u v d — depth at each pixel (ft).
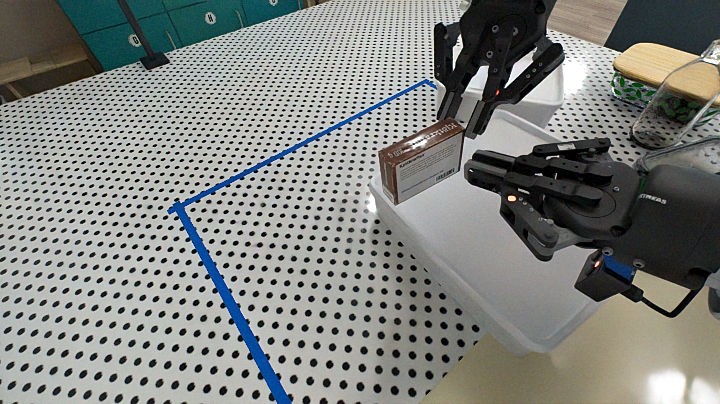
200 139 2.089
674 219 0.626
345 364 1.199
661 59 2.070
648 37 4.693
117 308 1.369
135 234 1.616
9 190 1.847
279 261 1.490
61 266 1.511
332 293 1.380
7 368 1.230
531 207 0.788
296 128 2.130
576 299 1.128
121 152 2.031
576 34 8.946
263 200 1.733
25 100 2.467
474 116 1.058
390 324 1.288
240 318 1.323
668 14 4.411
